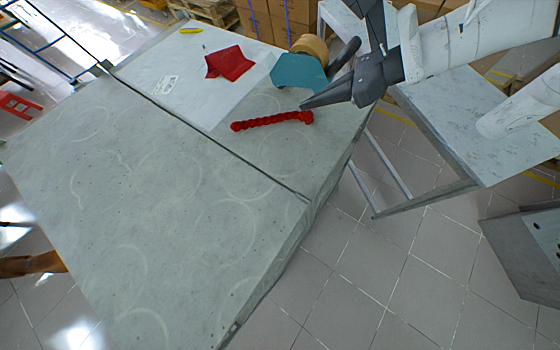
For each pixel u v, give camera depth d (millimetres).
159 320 304
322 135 438
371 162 1497
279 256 613
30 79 2460
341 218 1328
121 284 332
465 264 1142
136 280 333
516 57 1889
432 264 1158
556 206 1054
